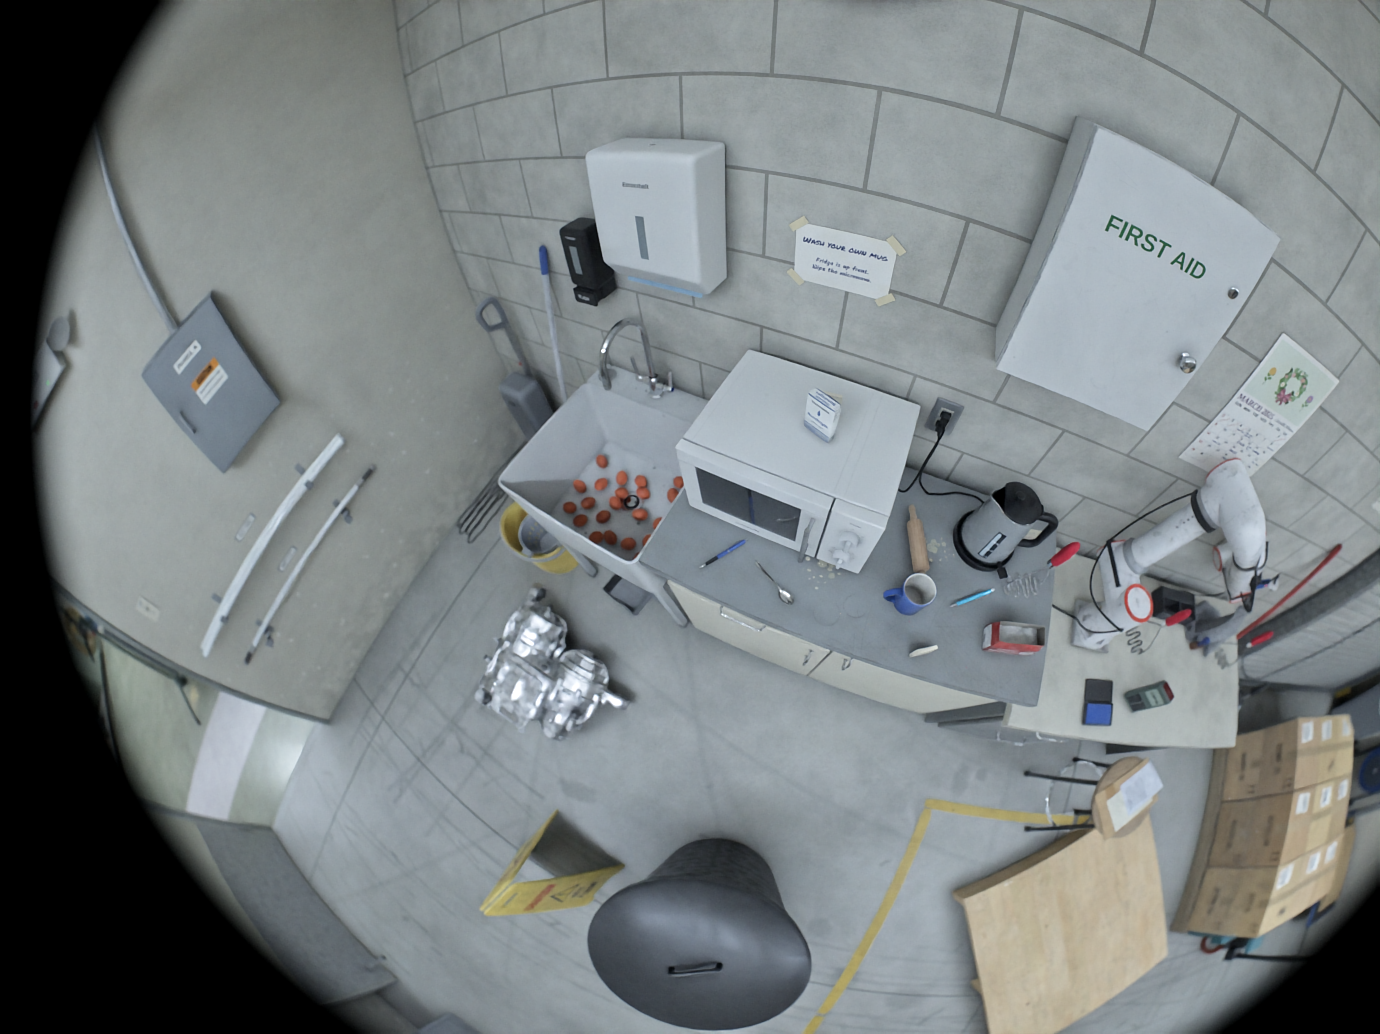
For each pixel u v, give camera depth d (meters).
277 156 0.479
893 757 1.327
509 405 1.705
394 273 1.153
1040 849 0.955
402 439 1.415
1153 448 0.810
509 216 1.121
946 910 0.820
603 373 1.061
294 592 0.864
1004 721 0.852
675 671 1.531
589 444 1.512
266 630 0.667
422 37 0.647
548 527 1.232
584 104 0.760
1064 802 1.093
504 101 0.797
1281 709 1.025
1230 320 0.429
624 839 1.014
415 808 0.826
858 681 1.212
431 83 0.784
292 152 0.528
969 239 0.709
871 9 0.469
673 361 1.319
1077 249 0.506
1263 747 0.732
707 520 1.054
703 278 0.887
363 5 0.433
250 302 0.581
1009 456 1.041
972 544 0.978
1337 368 0.395
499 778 1.070
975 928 0.683
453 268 1.428
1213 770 0.952
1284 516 0.678
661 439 1.443
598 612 1.660
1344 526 0.534
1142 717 0.775
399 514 1.458
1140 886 0.603
